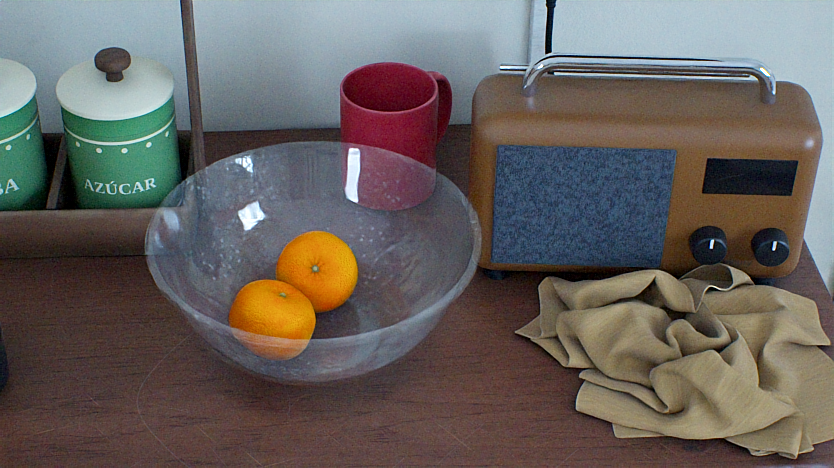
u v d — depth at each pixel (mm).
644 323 1111
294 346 1101
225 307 1184
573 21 1357
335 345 1150
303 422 1084
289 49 1352
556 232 1167
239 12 1326
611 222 1160
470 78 1384
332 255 1142
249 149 1359
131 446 1063
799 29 1380
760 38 1383
